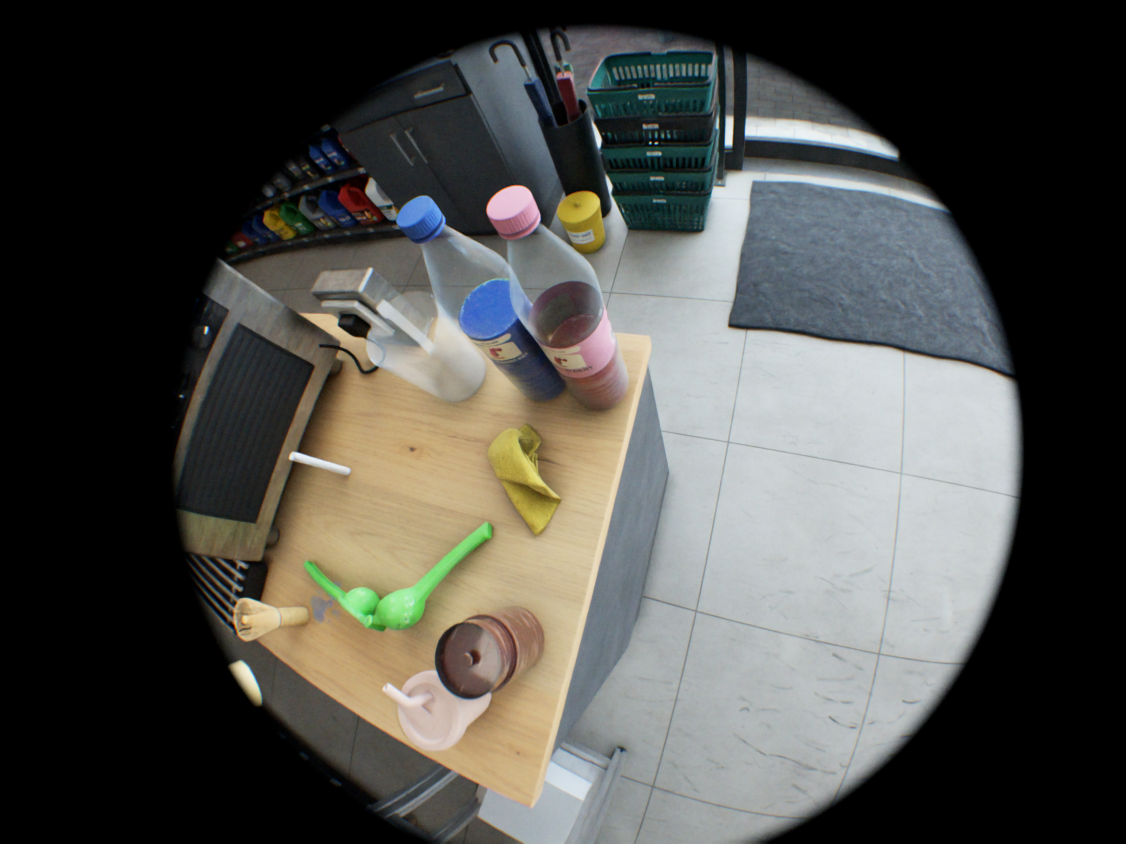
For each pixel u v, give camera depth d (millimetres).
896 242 1379
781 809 969
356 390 618
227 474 464
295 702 1455
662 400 1439
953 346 1214
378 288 509
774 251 1497
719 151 1533
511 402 535
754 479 1281
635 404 503
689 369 1448
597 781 1000
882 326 1304
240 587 514
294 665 504
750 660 1130
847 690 1034
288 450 556
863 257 1396
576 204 1536
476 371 565
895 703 981
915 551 1093
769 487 1262
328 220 2066
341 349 609
